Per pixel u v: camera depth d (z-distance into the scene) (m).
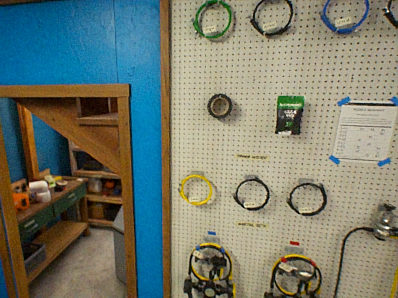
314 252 1.132
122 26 1.088
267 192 1.066
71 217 3.408
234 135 1.092
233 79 1.039
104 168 3.147
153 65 1.097
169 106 1.118
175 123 1.141
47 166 3.086
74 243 3.000
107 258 2.720
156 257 1.333
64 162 3.428
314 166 1.045
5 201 1.540
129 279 1.389
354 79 0.939
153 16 1.048
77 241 3.042
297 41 0.953
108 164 1.422
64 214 3.148
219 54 1.028
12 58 1.251
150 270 1.363
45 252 2.395
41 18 1.165
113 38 1.109
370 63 0.916
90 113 1.821
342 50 0.990
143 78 1.121
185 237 1.269
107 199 3.152
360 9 0.885
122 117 1.170
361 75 0.931
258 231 1.171
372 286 1.108
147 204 1.269
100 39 1.124
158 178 1.221
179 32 1.044
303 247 1.139
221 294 1.194
